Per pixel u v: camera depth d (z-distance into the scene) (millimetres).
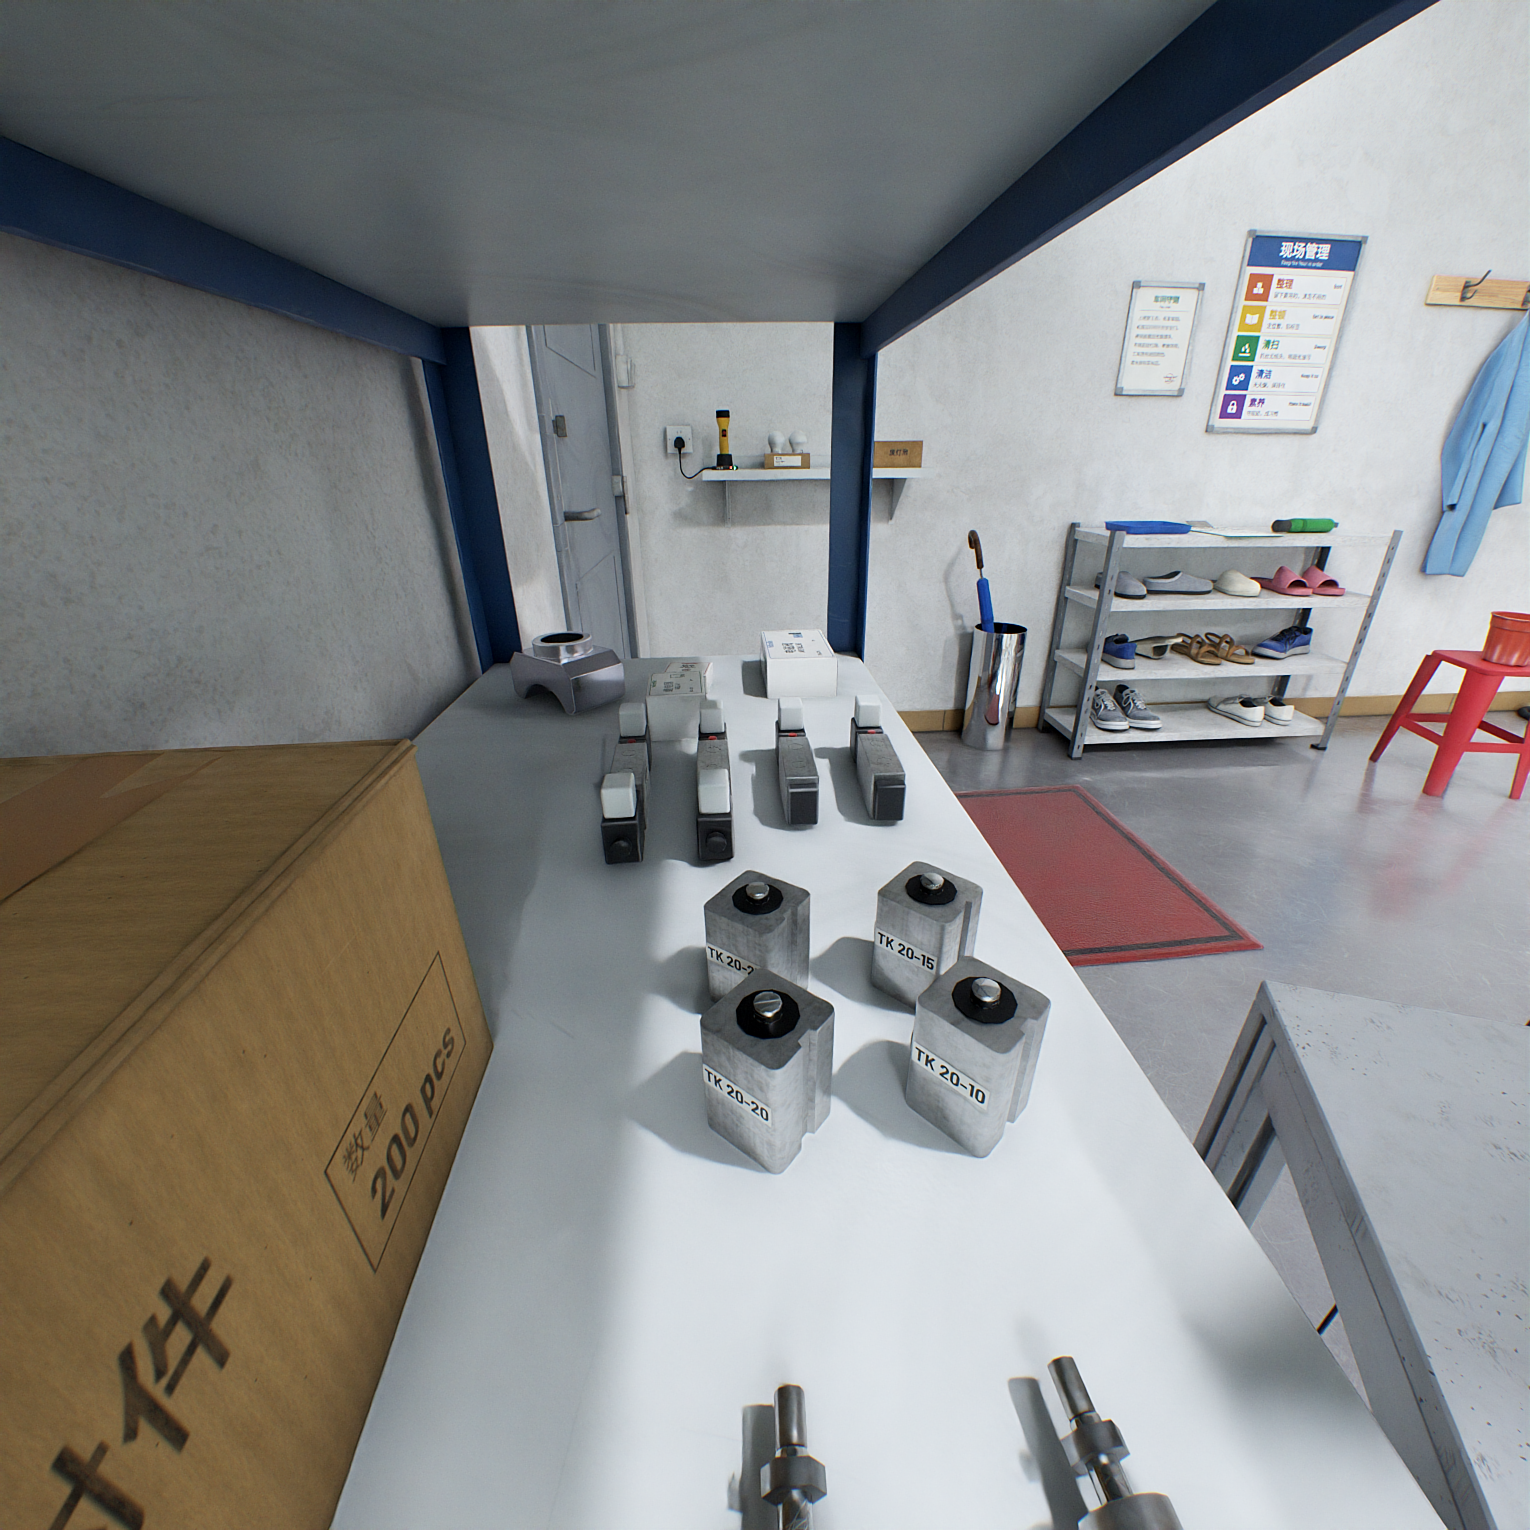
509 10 188
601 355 1840
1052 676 2801
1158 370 2343
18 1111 92
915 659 2762
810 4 190
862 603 778
